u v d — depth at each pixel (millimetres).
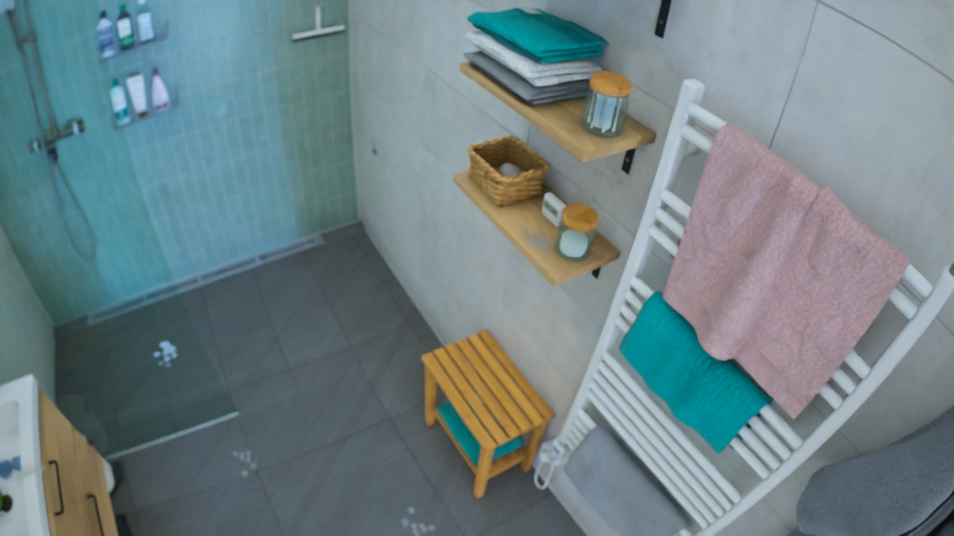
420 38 1647
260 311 2358
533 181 1219
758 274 694
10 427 907
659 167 861
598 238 1168
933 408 547
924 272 542
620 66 966
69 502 895
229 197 2363
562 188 1257
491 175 1173
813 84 631
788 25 630
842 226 571
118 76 1665
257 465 1763
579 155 872
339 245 2770
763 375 755
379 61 2009
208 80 1951
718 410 866
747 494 862
